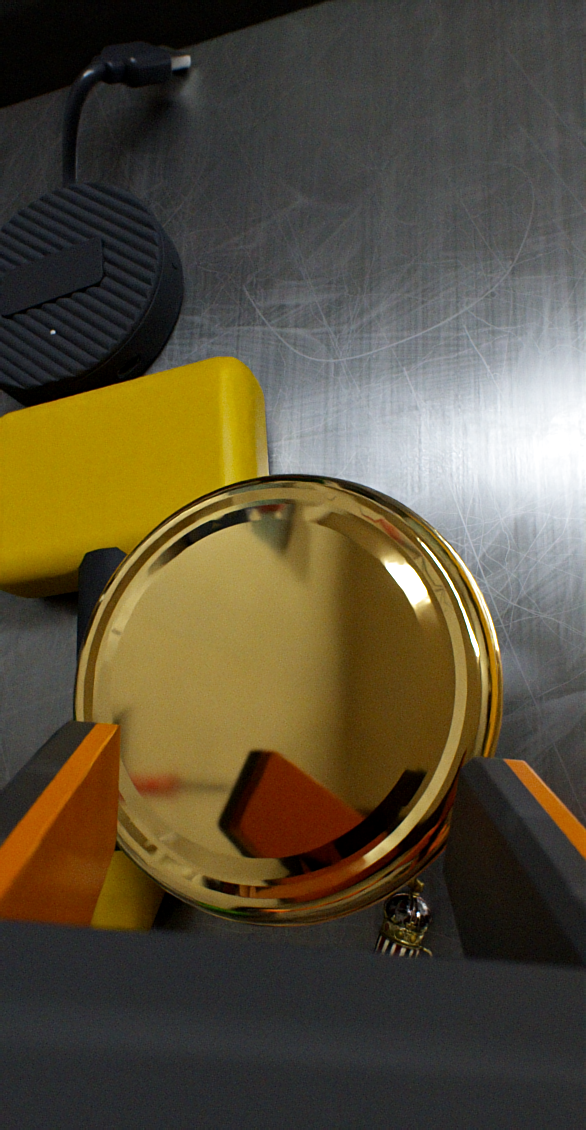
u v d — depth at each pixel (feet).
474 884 0.303
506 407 0.661
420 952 0.574
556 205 0.693
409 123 0.775
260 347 0.769
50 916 0.248
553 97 0.723
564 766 0.572
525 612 0.611
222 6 1.484
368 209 0.766
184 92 0.903
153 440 0.680
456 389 0.682
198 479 0.652
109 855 0.345
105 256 0.797
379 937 0.560
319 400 0.729
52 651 0.764
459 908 0.321
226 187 0.841
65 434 0.718
